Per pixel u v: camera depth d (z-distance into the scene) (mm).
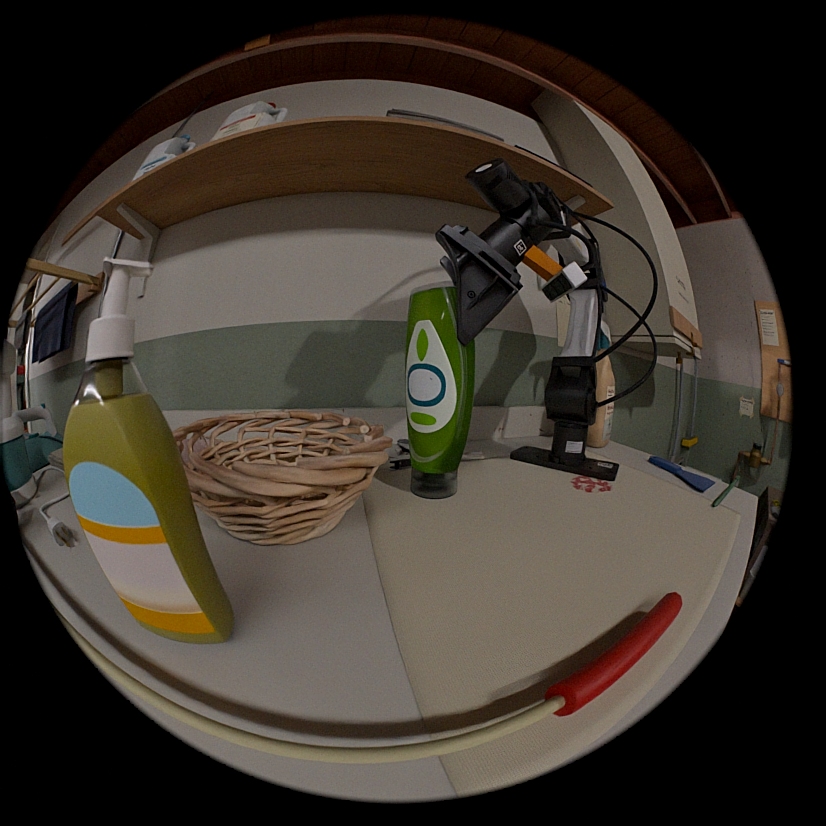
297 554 201
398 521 267
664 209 362
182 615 71
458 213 537
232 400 518
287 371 532
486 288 250
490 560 195
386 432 552
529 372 620
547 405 386
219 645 84
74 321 341
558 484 333
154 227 361
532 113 528
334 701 67
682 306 397
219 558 171
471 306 264
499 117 486
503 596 150
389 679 87
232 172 306
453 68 336
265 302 502
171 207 326
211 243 450
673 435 841
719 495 139
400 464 422
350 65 326
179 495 89
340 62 292
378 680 86
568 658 75
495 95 489
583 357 347
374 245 522
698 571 71
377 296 540
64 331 270
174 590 71
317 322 528
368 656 104
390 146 320
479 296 256
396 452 479
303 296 515
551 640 96
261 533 197
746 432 403
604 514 231
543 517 254
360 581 176
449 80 438
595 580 138
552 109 386
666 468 300
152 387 471
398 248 531
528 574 169
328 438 359
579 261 384
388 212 513
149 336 451
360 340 548
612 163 337
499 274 237
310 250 501
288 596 149
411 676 89
